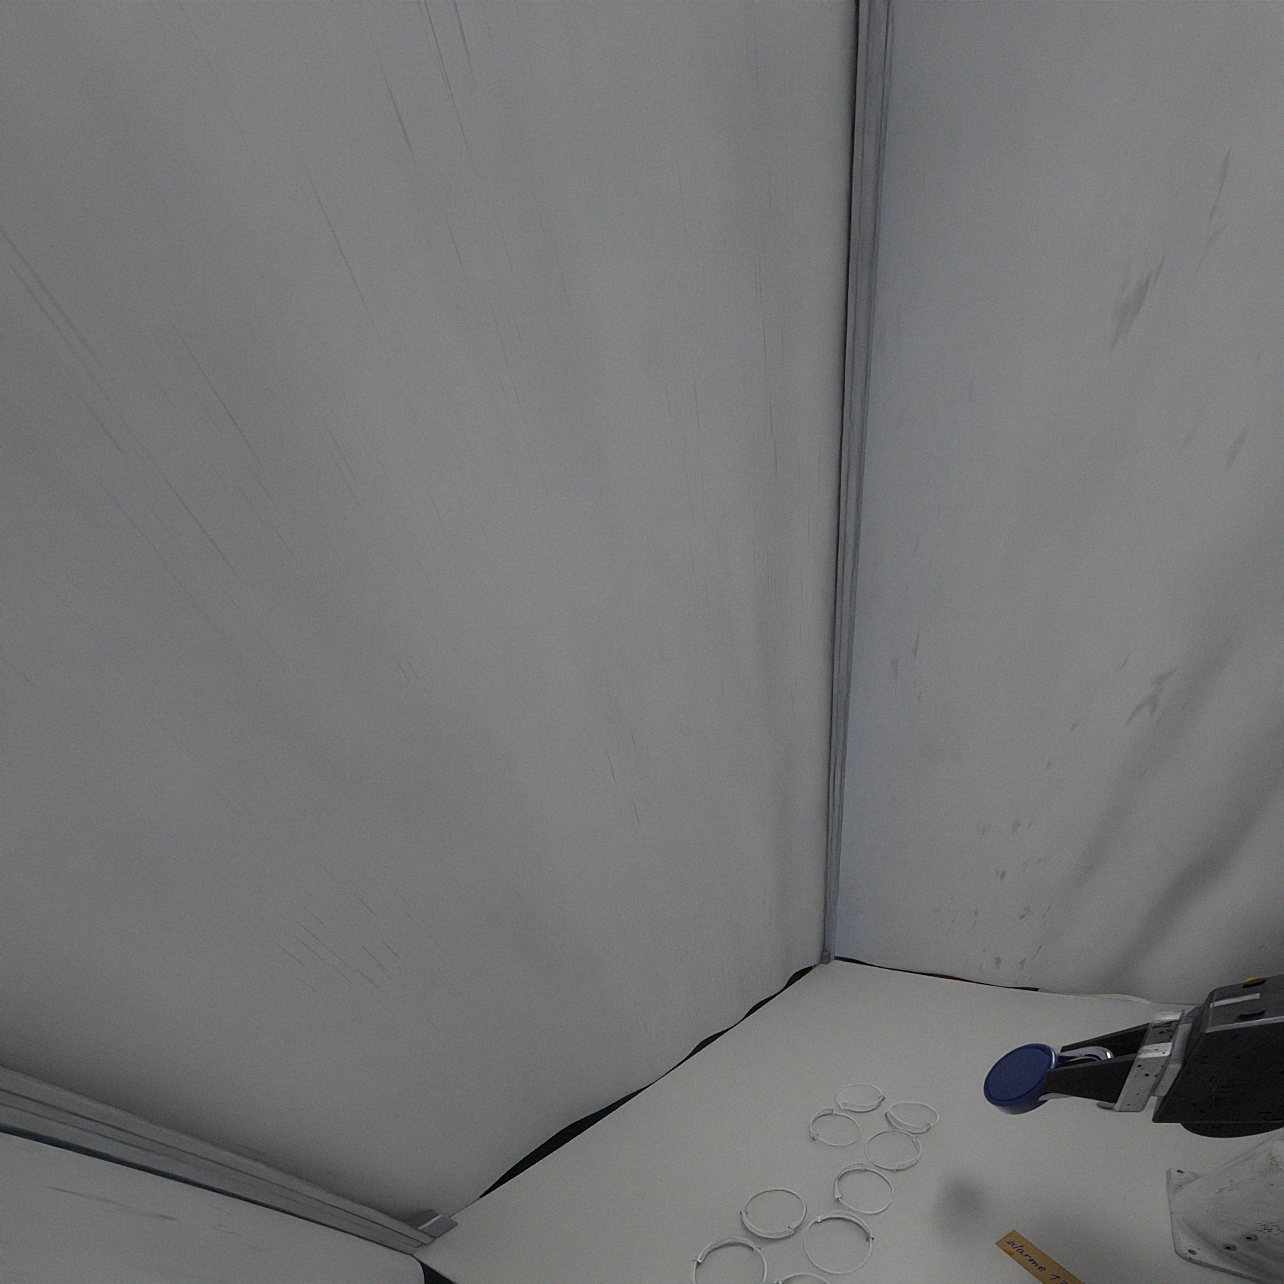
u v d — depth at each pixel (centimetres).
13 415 20.3
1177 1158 38.6
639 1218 34.4
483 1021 33.2
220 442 22.1
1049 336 41.9
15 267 20.0
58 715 21.0
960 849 59.1
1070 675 48.2
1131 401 41.8
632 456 32.3
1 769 20.4
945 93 41.6
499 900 30.8
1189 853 51.4
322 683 24.1
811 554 47.6
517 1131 38.4
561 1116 42.2
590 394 30.3
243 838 23.8
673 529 35.7
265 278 22.3
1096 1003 61.7
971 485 45.6
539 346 28.8
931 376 45.3
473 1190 35.7
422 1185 32.2
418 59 25.8
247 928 24.2
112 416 20.9
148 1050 22.6
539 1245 32.6
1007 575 46.6
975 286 42.9
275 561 23.0
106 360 20.8
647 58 31.8
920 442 46.6
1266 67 37.5
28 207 20.1
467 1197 35.4
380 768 25.7
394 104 25.3
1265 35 37.3
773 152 38.8
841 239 42.9
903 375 45.8
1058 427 42.9
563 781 31.8
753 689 44.4
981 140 41.4
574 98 29.1
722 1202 35.5
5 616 20.4
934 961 70.9
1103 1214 34.2
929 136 42.3
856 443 46.1
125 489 21.2
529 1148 40.0
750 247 37.9
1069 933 60.3
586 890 34.7
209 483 22.0
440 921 29.2
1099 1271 30.4
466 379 26.8
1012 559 46.1
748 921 55.6
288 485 23.0
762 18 37.1
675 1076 50.1
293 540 23.2
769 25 37.5
